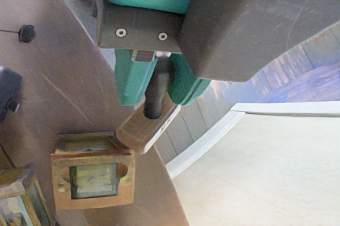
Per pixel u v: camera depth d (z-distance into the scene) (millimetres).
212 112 1060
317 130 593
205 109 1059
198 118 1063
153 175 310
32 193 304
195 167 882
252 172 576
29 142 306
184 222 320
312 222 404
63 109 301
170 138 1073
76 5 876
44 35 292
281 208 442
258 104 871
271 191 486
